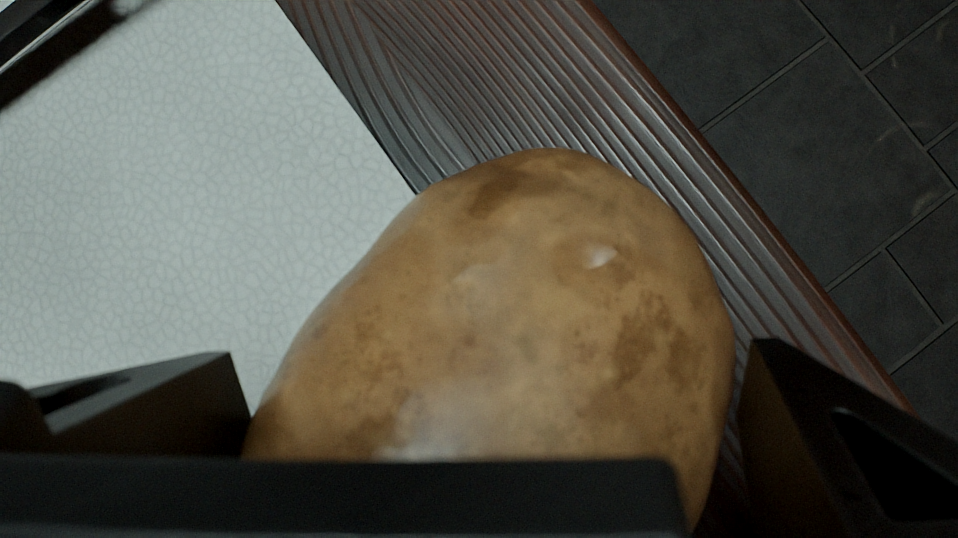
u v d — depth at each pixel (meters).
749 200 0.158
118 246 0.168
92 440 0.069
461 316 0.097
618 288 0.099
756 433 0.097
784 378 0.091
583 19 0.166
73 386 0.084
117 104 0.173
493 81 0.167
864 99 1.011
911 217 0.984
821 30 1.033
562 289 0.099
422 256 0.102
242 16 0.171
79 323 0.167
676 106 0.163
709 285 0.110
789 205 1.008
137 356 0.165
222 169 0.167
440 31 0.170
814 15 1.035
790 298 0.153
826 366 0.092
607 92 0.163
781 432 0.087
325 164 0.164
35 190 0.173
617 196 0.109
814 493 0.077
